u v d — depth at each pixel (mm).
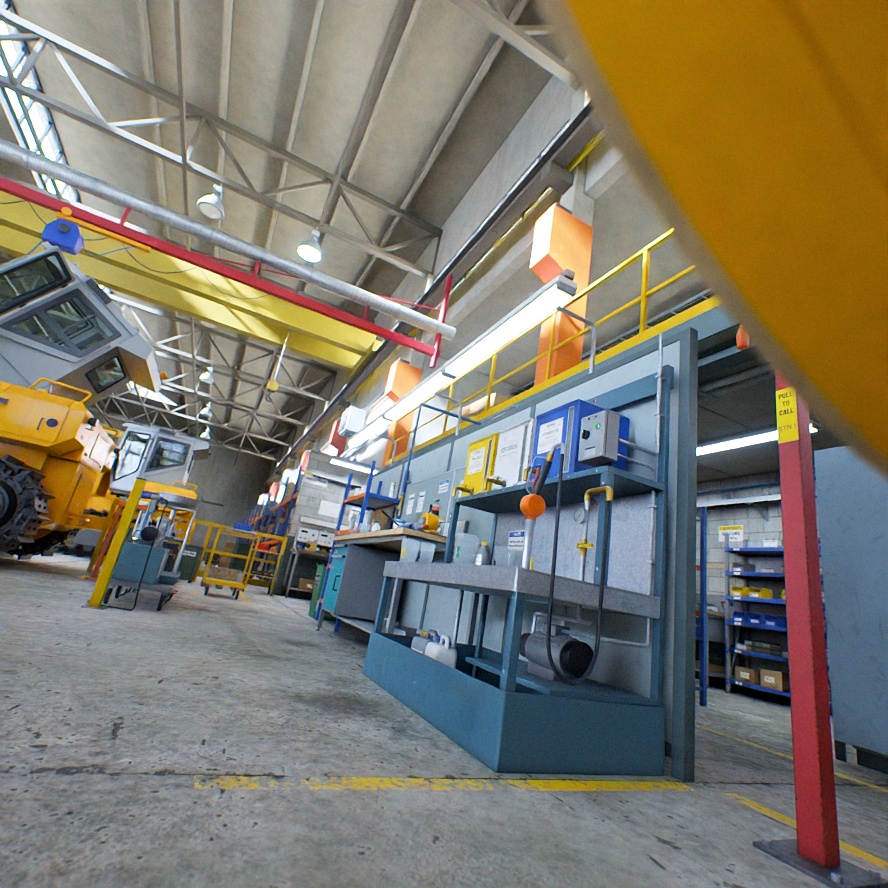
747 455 6129
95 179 7022
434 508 3996
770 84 126
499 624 3195
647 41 140
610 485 2071
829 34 114
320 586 5958
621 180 6567
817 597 1484
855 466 3151
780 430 1686
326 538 9859
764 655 5555
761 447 5816
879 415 169
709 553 6970
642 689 2113
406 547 3247
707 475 7119
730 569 6629
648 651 2140
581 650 1971
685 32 133
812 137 126
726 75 131
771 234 146
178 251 7392
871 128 118
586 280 6465
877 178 123
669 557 2181
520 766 1613
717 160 143
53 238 6647
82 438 5638
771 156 134
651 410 2531
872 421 172
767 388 4498
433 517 3547
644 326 4653
